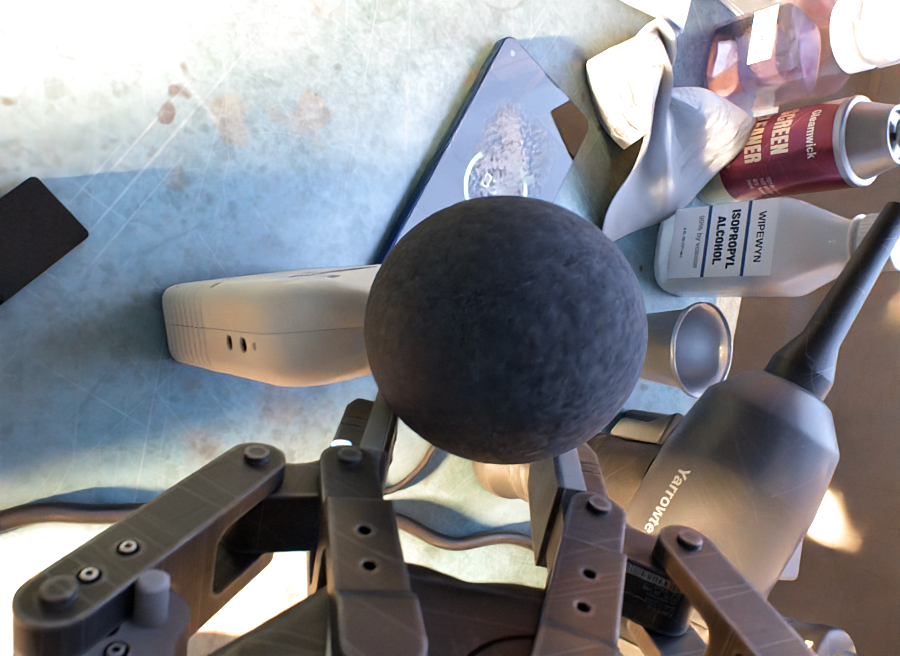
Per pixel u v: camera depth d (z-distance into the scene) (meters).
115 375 0.289
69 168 0.277
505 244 0.148
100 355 0.286
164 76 0.297
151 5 0.293
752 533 0.267
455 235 0.153
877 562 0.604
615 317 0.147
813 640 0.298
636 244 0.468
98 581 0.110
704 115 0.443
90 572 0.111
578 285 0.145
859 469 0.635
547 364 0.143
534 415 0.147
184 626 0.115
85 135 0.280
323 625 0.112
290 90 0.328
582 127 0.422
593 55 0.441
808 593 0.639
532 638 0.117
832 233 0.396
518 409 0.146
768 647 0.125
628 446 0.327
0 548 0.268
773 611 0.134
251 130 0.318
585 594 0.121
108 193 0.286
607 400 0.152
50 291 0.275
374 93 0.354
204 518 0.128
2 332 0.266
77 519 0.276
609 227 0.448
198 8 0.304
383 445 0.164
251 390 0.322
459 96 0.383
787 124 0.440
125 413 0.292
